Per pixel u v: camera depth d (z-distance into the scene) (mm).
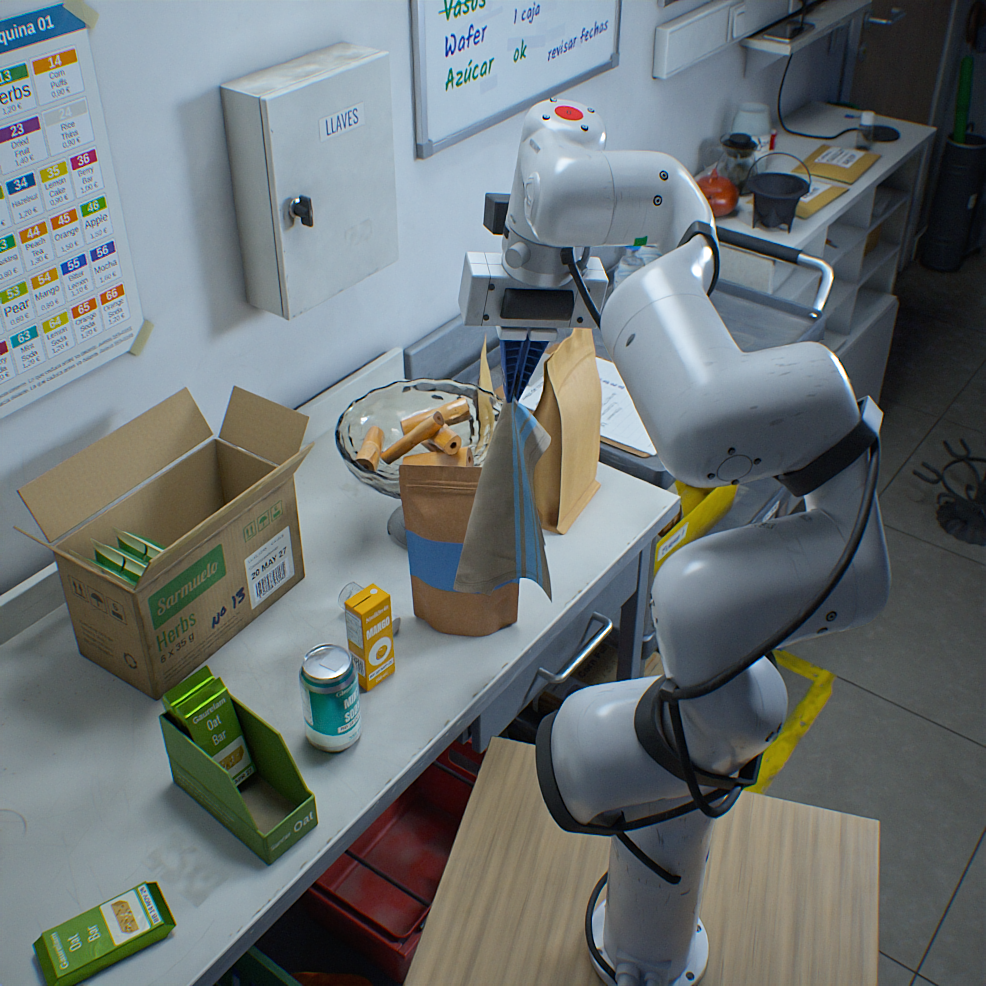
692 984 1189
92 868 1248
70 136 1386
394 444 1613
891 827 2407
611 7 2222
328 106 1595
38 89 1333
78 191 1420
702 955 1214
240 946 1190
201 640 1472
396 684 1460
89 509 1449
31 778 1344
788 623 775
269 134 1526
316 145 1601
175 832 1284
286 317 1672
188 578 1415
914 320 4115
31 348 1439
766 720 836
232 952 1181
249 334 1742
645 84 2440
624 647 1918
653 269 872
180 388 1665
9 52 1291
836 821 1360
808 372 806
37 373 1458
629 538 1688
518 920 1259
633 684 965
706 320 841
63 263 1436
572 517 1717
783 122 3047
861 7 2922
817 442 810
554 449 1626
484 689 1453
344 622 1549
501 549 1316
